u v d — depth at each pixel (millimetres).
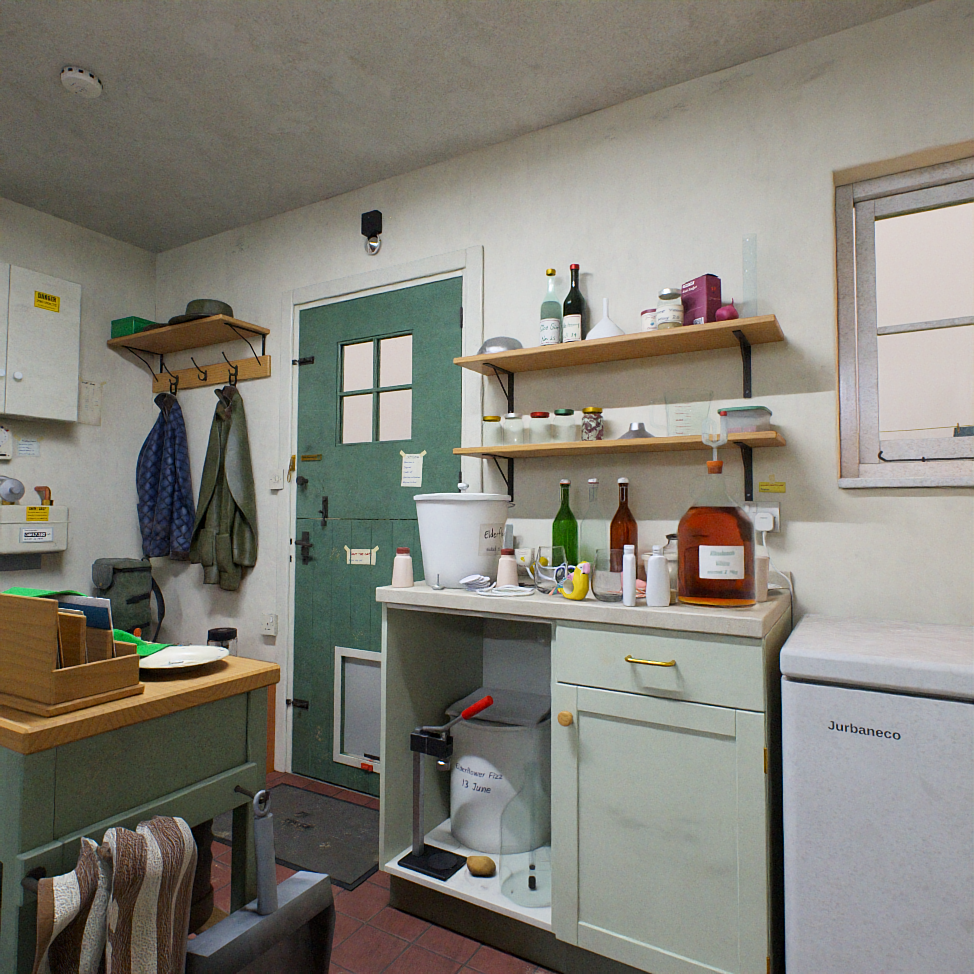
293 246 2864
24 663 753
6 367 2634
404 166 2511
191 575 3131
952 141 1658
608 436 2092
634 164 2085
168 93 2079
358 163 2491
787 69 1863
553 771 1540
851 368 1838
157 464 3128
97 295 3112
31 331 2710
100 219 2981
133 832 718
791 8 1717
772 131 1878
